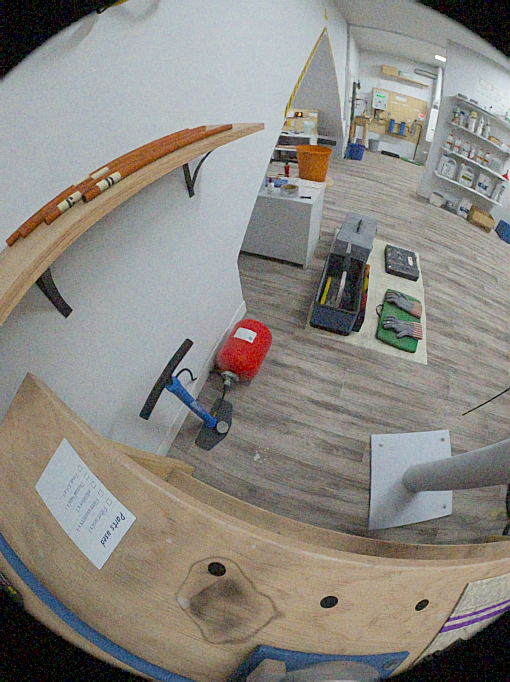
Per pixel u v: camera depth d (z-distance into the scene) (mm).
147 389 752
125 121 318
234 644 94
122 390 632
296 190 1185
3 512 138
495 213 1995
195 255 786
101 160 327
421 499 775
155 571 149
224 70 445
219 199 786
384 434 974
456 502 733
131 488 203
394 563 156
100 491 196
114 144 332
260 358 1081
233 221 939
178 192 586
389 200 2270
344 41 1191
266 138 892
